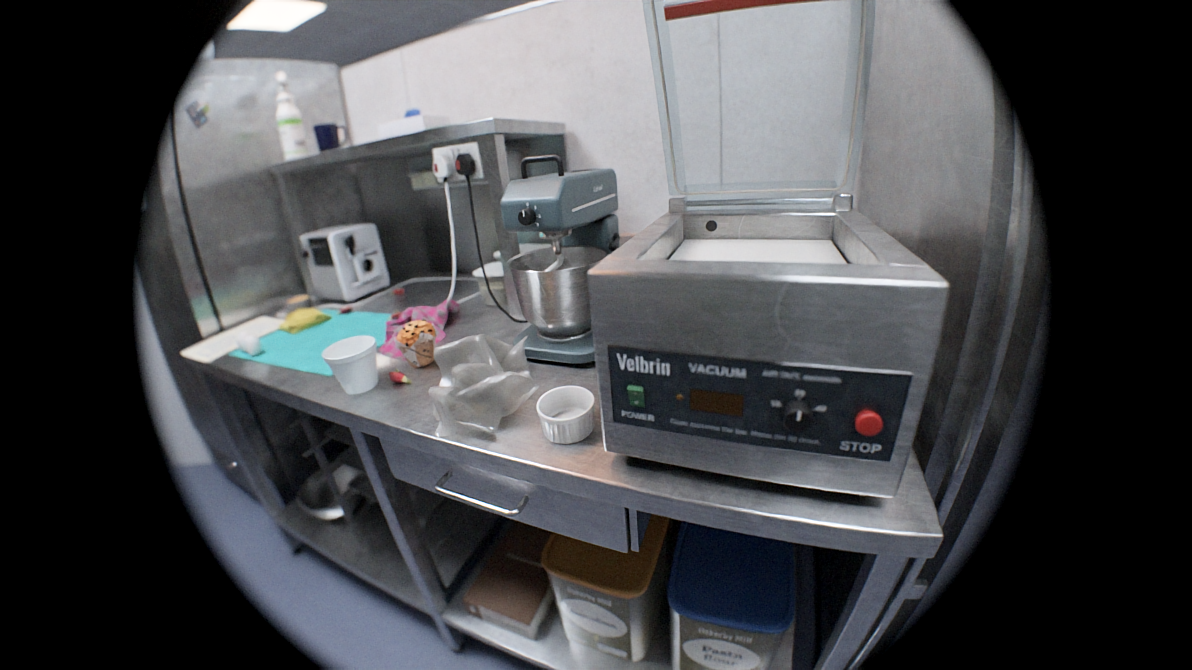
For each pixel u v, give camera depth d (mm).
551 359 806
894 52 677
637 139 1200
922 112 568
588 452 567
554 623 930
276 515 1279
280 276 1383
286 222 1391
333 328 1119
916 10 533
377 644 1047
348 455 1099
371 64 1468
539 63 1230
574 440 586
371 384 780
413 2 2821
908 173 645
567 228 730
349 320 1173
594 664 828
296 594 1186
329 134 1205
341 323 1154
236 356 983
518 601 928
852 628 472
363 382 763
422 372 834
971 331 431
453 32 1299
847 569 808
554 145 1264
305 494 1283
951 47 433
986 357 381
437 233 1569
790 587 685
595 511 570
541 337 848
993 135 359
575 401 653
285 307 1373
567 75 1211
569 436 581
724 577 733
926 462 508
